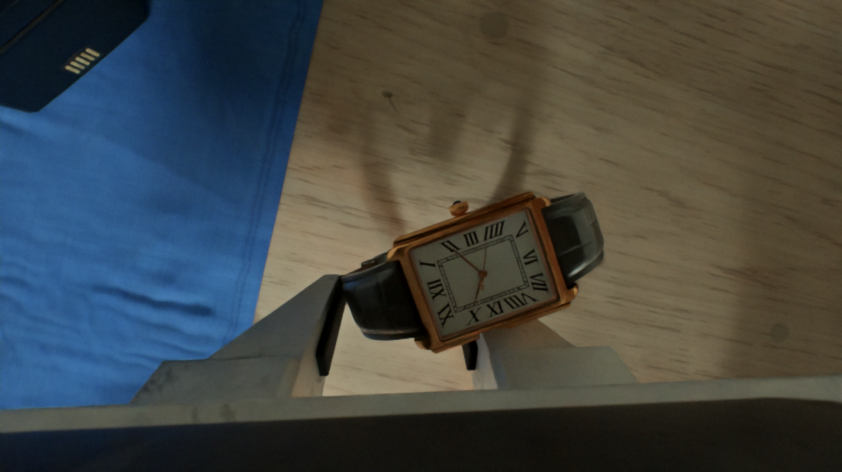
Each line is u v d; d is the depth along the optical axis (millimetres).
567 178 135
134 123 128
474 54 131
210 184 130
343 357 137
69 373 133
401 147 132
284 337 65
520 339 65
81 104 126
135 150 128
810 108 137
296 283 134
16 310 131
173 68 127
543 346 63
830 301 142
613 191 136
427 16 129
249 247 132
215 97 128
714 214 138
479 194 134
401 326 70
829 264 141
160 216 130
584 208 73
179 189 130
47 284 131
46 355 132
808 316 142
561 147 134
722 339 142
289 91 129
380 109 131
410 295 70
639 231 138
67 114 127
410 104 131
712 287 140
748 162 137
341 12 128
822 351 144
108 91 126
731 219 139
